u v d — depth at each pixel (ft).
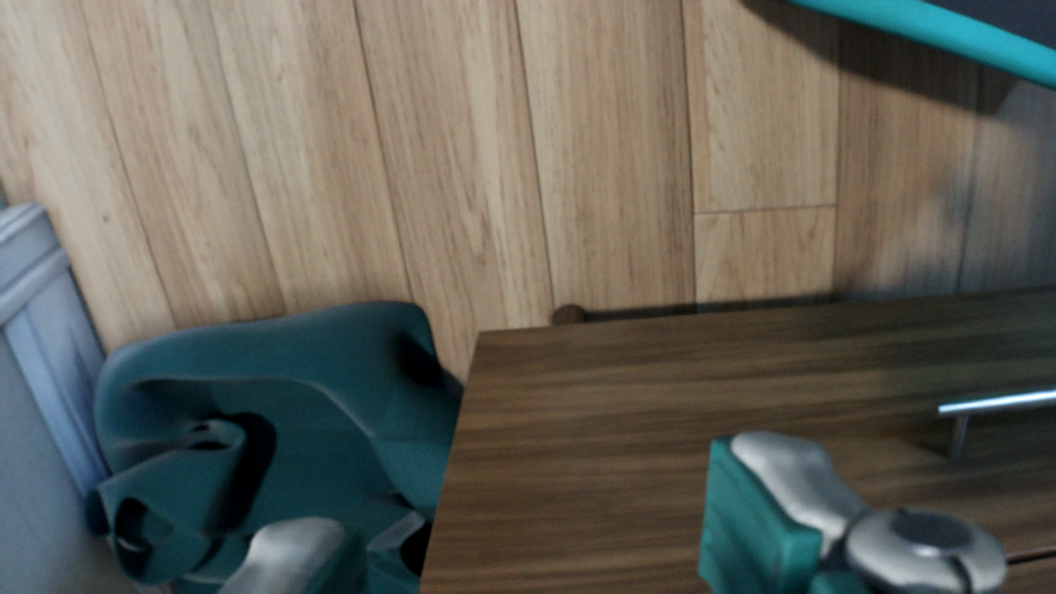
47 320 2.195
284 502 2.521
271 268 2.280
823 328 1.632
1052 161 1.942
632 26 1.884
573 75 1.956
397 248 2.223
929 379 1.413
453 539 1.220
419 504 2.294
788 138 1.989
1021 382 1.352
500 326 2.324
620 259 2.195
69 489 2.271
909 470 1.204
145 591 2.583
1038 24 1.005
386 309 2.224
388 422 2.097
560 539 1.193
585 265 2.211
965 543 0.189
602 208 2.125
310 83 2.003
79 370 2.339
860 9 1.037
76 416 2.308
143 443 2.377
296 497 2.520
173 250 2.273
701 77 1.931
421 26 1.916
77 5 1.911
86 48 1.972
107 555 2.420
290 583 0.250
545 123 2.022
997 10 1.004
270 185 2.152
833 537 0.213
